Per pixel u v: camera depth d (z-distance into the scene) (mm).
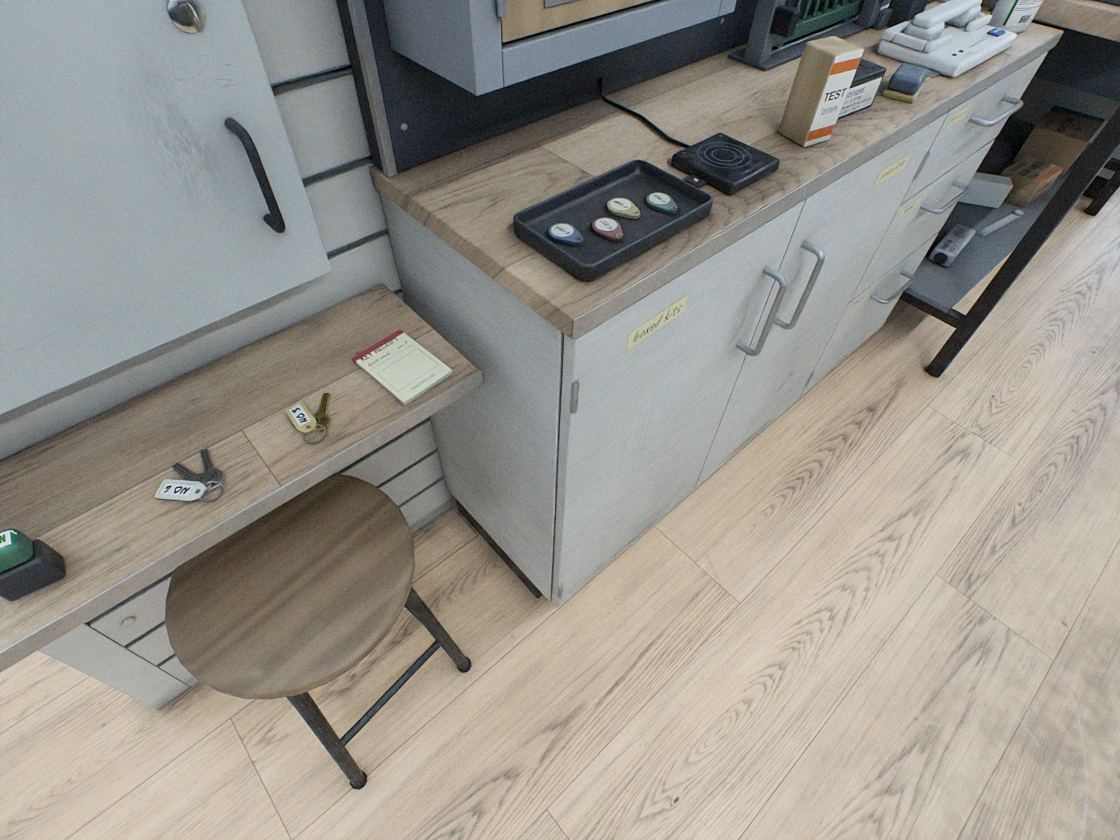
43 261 465
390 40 600
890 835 975
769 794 1008
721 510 1364
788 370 1222
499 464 931
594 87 830
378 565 763
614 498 948
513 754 1037
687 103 847
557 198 640
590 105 835
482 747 1042
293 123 628
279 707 1076
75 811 969
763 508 1370
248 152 487
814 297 1035
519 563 1144
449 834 961
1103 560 1305
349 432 660
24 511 587
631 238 620
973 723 1087
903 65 877
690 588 1241
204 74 463
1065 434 1535
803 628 1192
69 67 409
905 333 1772
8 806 971
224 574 750
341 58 621
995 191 1813
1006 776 1033
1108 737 1077
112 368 652
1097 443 1518
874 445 1496
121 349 545
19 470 618
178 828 958
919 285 1585
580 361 605
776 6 872
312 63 606
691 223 636
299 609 724
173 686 1058
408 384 700
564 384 637
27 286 468
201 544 578
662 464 1015
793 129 769
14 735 1037
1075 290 1927
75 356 522
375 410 681
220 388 697
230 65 471
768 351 1041
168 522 583
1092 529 1355
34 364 504
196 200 513
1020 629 1202
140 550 563
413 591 846
